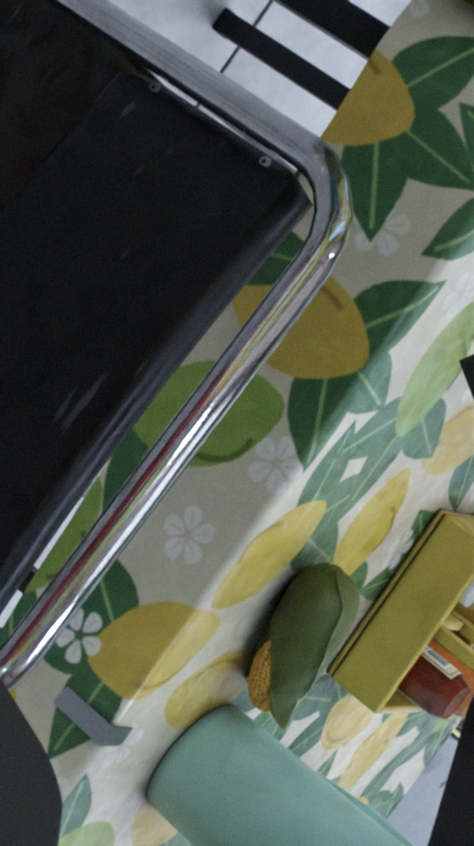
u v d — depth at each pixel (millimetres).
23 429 1108
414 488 1590
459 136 1377
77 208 1141
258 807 1484
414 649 1656
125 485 1053
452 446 1598
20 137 1411
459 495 1683
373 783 2016
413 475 1570
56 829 161
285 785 1495
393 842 1481
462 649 1645
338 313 1397
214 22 2334
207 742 1518
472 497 1712
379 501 1548
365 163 1404
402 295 1379
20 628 1057
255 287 1427
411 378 1448
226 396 1046
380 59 1405
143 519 1054
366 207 1399
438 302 1403
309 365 1400
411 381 1452
